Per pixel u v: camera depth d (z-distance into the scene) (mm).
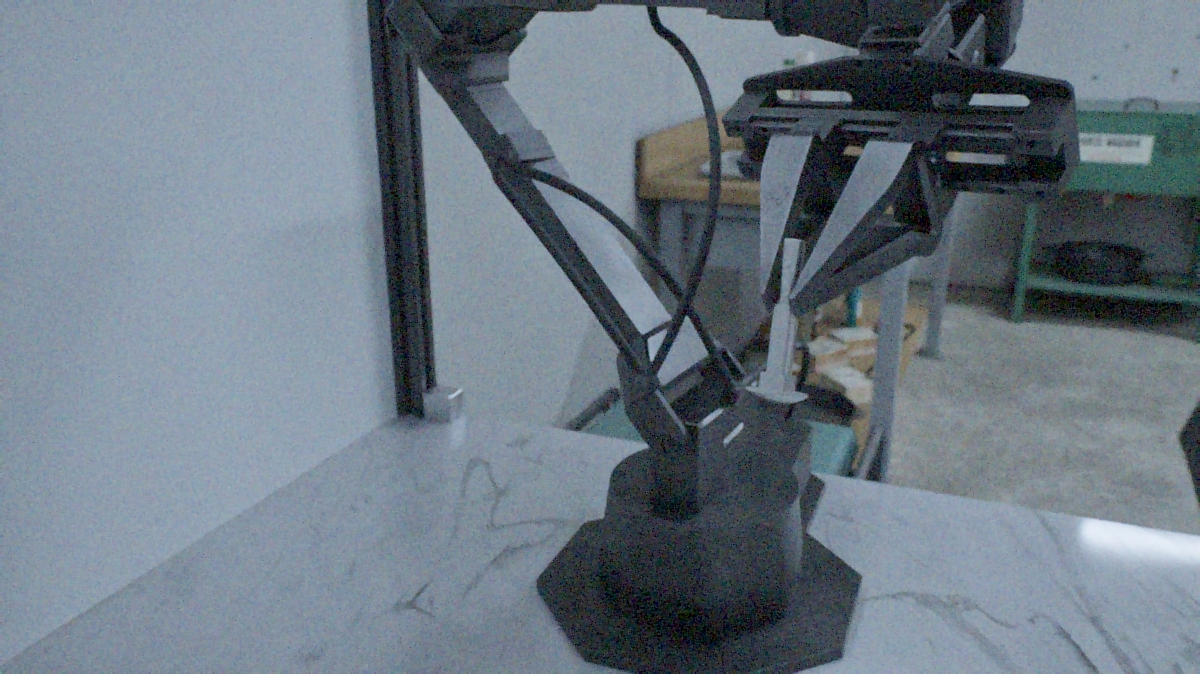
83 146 614
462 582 689
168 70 667
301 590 681
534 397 1953
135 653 615
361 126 867
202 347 726
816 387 2857
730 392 622
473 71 648
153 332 682
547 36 1818
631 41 2200
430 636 630
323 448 872
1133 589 677
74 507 640
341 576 697
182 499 726
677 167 2516
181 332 705
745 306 3485
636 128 2293
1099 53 4289
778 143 422
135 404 675
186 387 716
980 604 661
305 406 843
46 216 596
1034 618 646
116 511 671
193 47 684
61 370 619
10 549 601
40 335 602
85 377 636
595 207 577
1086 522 765
